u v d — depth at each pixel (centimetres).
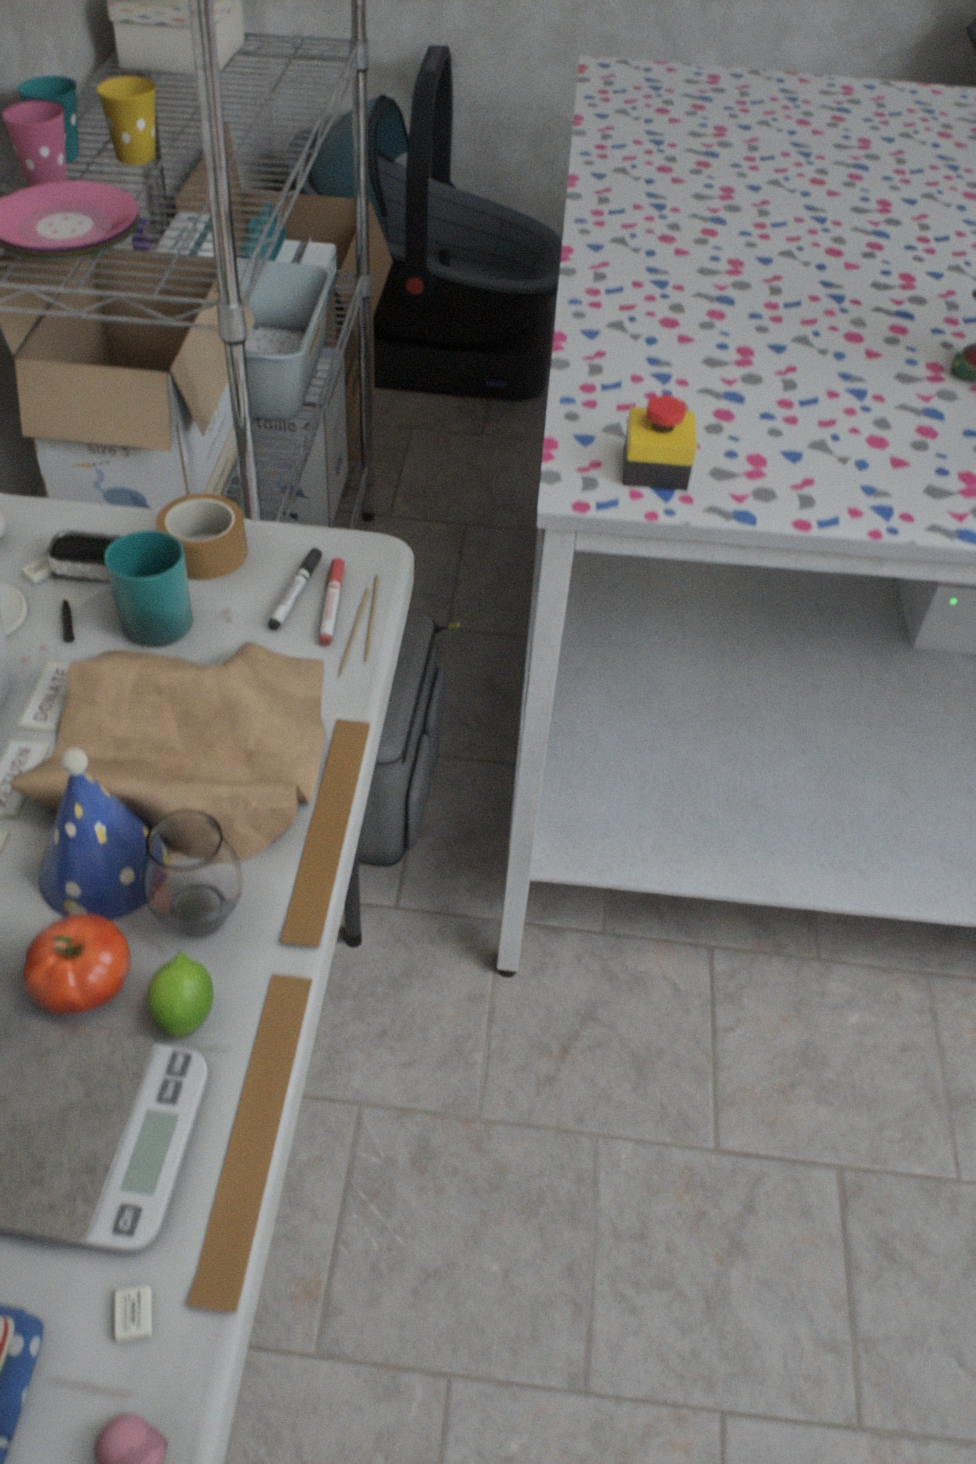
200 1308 90.3
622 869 181.7
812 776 195.2
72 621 138.9
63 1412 85.2
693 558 131.7
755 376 146.8
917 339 153.8
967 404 144.2
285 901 114.4
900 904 179.2
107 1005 106.7
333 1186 172.1
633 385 144.8
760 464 134.9
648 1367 157.6
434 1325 160.3
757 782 194.0
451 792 220.4
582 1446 151.2
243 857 116.9
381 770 190.5
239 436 155.5
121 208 154.1
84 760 104.8
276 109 306.2
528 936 200.5
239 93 277.6
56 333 167.6
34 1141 96.2
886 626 219.5
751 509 129.4
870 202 179.8
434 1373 156.5
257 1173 97.0
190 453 167.3
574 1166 175.1
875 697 207.5
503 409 303.2
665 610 220.7
